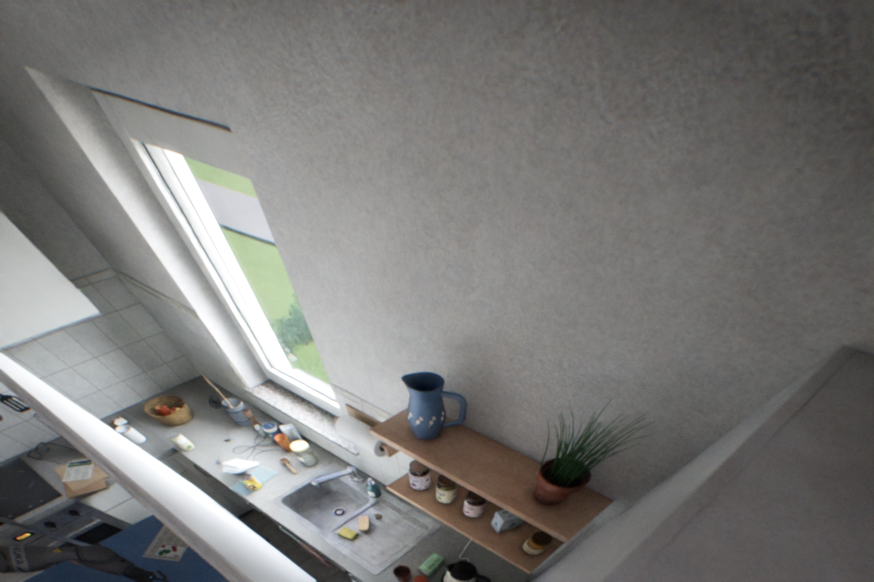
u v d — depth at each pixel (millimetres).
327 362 1042
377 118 447
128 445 1151
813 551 250
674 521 261
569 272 461
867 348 356
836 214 302
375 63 403
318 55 429
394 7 357
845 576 241
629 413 580
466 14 332
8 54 762
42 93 802
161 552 1635
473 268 534
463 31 342
